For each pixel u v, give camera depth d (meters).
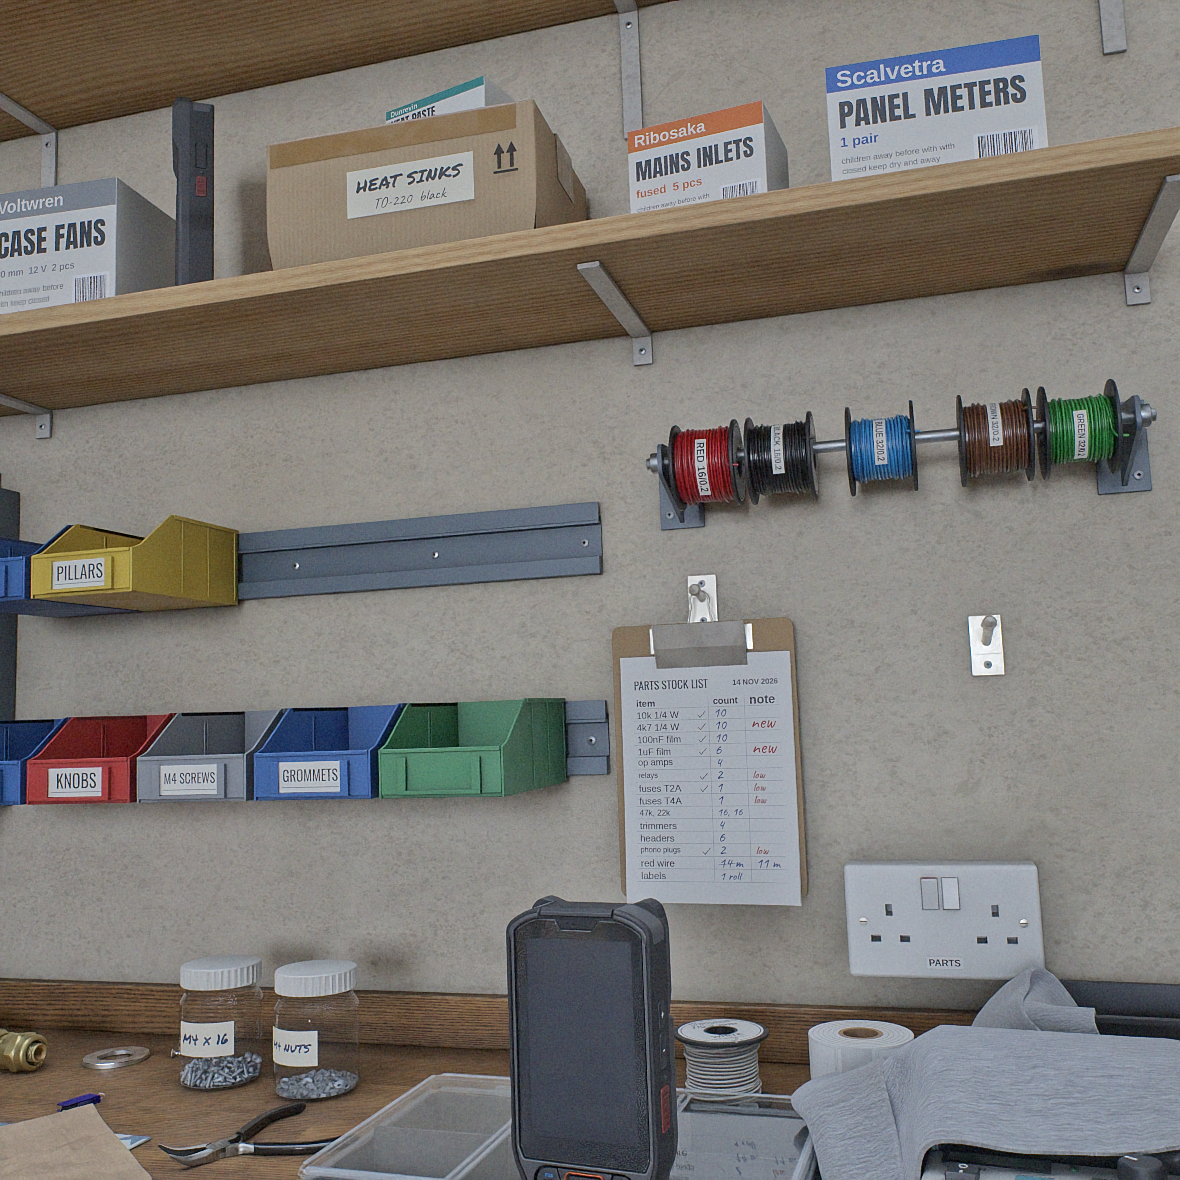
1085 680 0.931
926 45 1.020
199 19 1.093
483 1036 1.024
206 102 1.231
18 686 1.222
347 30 1.119
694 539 1.033
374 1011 1.056
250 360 1.102
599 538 1.055
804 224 0.840
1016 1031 0.623
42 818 1.197
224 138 1.220
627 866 0.994
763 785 0.971
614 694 1.017
